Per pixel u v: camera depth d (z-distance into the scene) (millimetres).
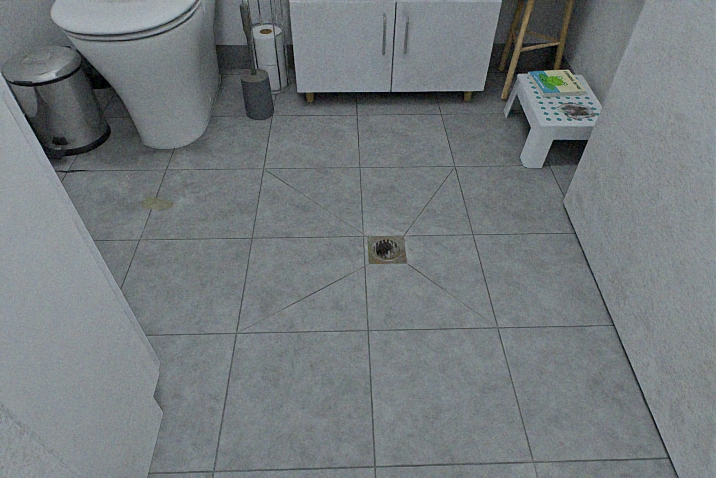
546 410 1003
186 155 1580
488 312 1169
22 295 566
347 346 1102
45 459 394
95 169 1526
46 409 608
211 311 1163
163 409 997
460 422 984
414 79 1712
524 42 1940
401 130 1689
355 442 955
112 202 1423
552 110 1507
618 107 1124
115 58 1273
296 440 956
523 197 1455
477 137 1664
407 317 1157
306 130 1683
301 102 1807
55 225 633
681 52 906
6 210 542
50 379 617
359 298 1194
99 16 1221
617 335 1128
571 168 1552
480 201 1441
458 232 1352
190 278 1232
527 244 1323
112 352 781
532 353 1094
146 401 909
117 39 1219
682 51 903
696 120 864
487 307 1179
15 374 552
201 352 1088
